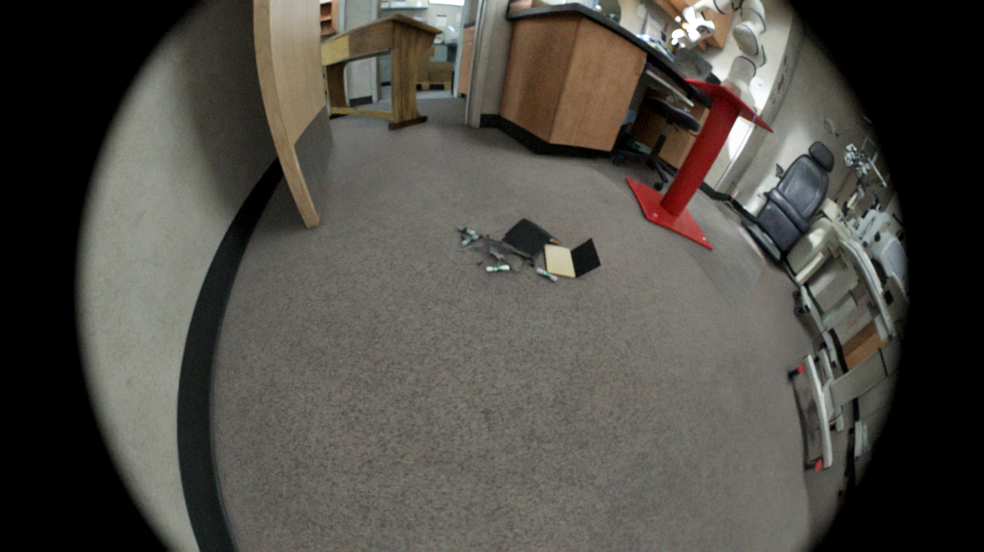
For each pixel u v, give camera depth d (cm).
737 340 53.5
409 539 21.5
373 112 118.1
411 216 65.1
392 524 22.6
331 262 51.1
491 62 98.5
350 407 33.0
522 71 93.3
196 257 27.3
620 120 97.4
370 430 31.5
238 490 16.1
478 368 41.3
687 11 35.1
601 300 55.1
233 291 40.3
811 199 70.8
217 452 18.3
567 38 59.7
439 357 41.5
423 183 77.8
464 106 182.9
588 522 25.3
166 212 15.9
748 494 21.8
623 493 28.4
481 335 45.4
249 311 38.6
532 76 88.9
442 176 82.4
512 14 69.4
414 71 98.0
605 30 52.9
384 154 92.9
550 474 30.9
